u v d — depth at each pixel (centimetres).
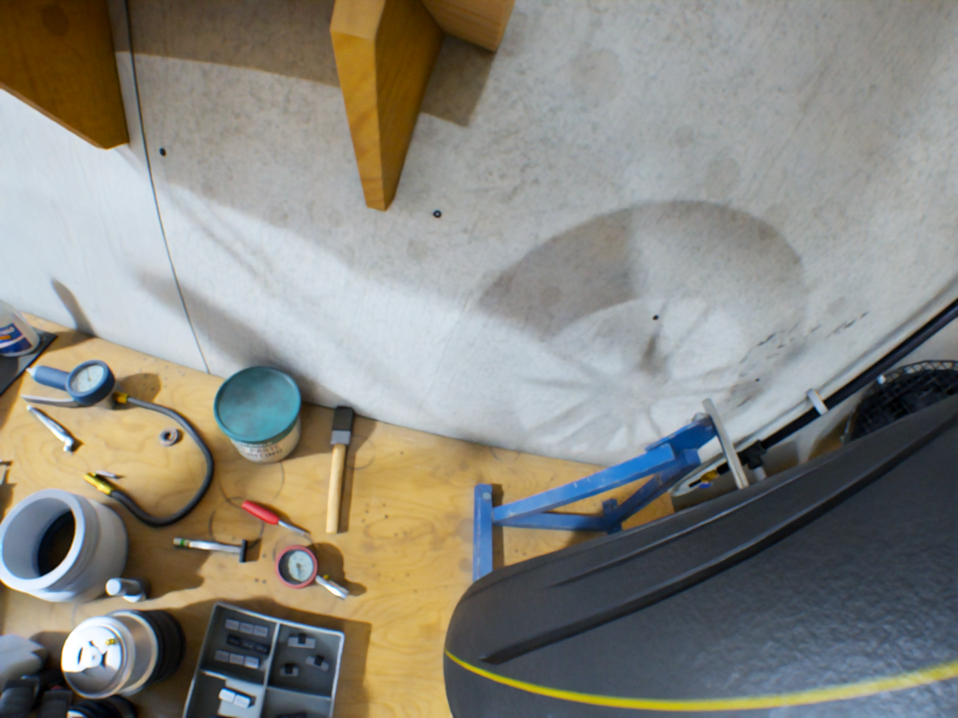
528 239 30.1
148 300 33.3
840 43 11.7
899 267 26.0
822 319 35.0
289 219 27.4
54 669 13.4
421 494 50.1
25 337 27.2
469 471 56.3
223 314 36.4
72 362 33.2
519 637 8.9
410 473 51.6
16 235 21.2
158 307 34.5
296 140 21.7
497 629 10.2
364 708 27.3
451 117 21.4
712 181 23.6
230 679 22.0
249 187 24.3
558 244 30.4
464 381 47.1
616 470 37.5
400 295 35.4
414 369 45.1
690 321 37.3
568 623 7.8
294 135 21.3
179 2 11.2
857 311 33.0
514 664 8.3
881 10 8.8
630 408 52.5
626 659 5.7
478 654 10.2
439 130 22.2
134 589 22.0
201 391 43.4
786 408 54.0
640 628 6.0
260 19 13.8
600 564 8.8
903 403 38.4
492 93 19.9
